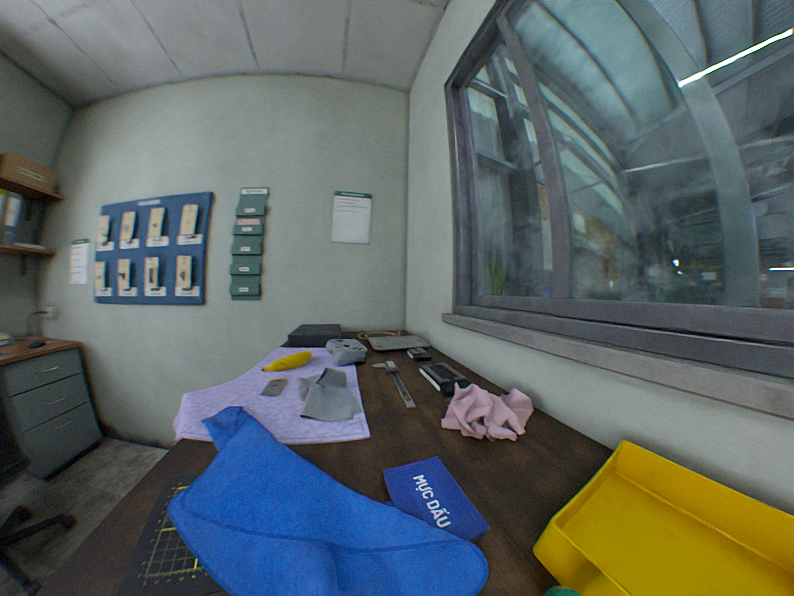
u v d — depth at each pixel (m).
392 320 1.071
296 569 0.063
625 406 0.156
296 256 0.896
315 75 0.814
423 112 0.797
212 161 0.690
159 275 0.623
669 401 0.108
